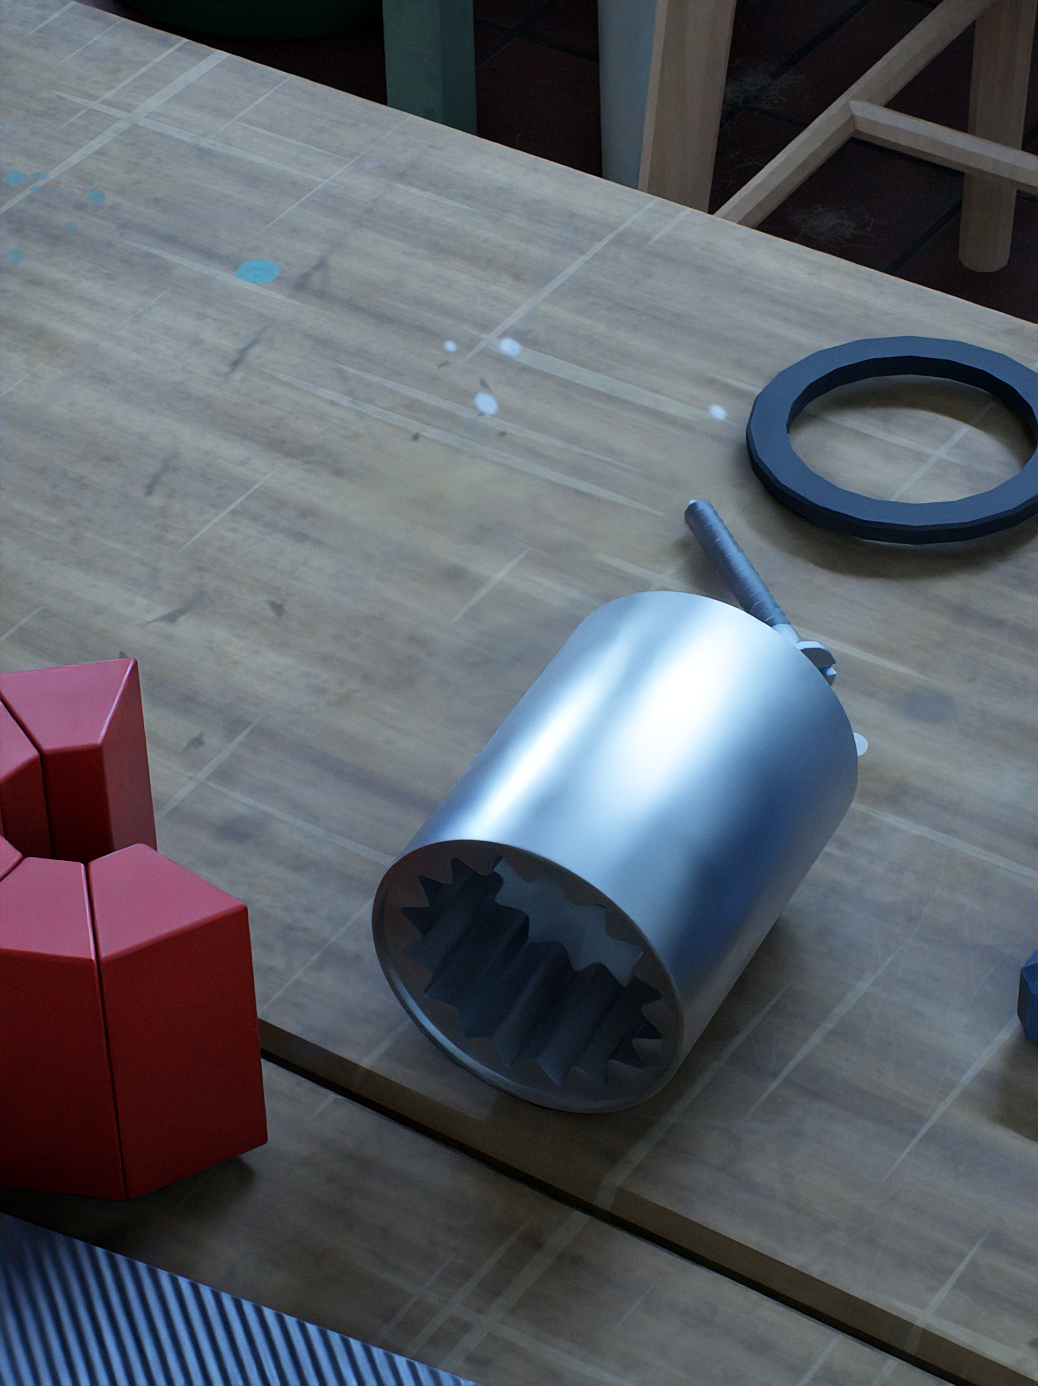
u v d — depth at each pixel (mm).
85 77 580
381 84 2315
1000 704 465
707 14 1700
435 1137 417
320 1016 427
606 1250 400
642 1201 405
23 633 479
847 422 509
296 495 499
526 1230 402
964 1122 413
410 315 530
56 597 484
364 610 481
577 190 553
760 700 414
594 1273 397
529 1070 413
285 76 579
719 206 2205
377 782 456
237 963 392
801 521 493
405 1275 398
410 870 403
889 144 1898
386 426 511
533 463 504
